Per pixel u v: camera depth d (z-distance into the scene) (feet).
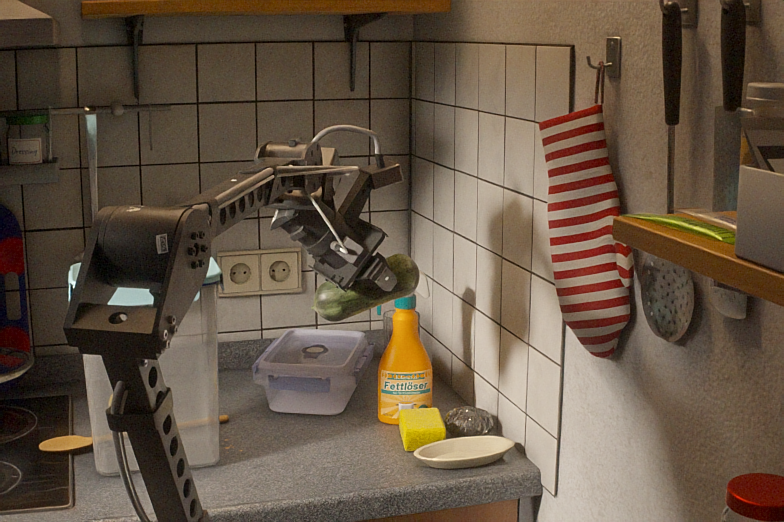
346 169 3.792
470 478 4.594
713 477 3.352
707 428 3.377
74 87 5.564
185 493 3.117
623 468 3.956
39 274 5.721
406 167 6.231
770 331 3.019
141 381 2.709
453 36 5.441
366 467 4.709
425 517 4.619
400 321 5.143
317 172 3.711
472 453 4.827
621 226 2.526
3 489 4.353
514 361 4.897
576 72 4.127
